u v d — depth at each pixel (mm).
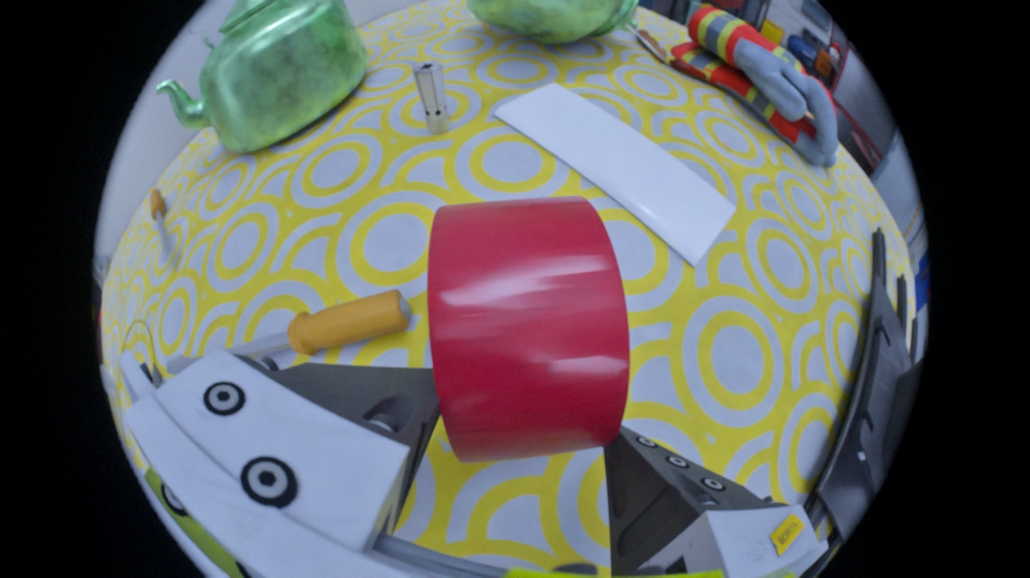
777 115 248
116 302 178
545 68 292
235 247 202
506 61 298
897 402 95
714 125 263
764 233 208
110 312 171
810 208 224
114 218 190
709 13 228
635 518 68
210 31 180
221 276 191
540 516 136
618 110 262
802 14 2040
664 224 199
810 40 2282
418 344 173
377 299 158
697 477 69
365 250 198
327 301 183
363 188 221
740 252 199
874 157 897
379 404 61
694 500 54
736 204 218
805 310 180
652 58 319
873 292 162
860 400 122
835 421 142
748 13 1953
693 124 260
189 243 207
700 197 210
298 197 220
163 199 241
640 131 249
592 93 272
